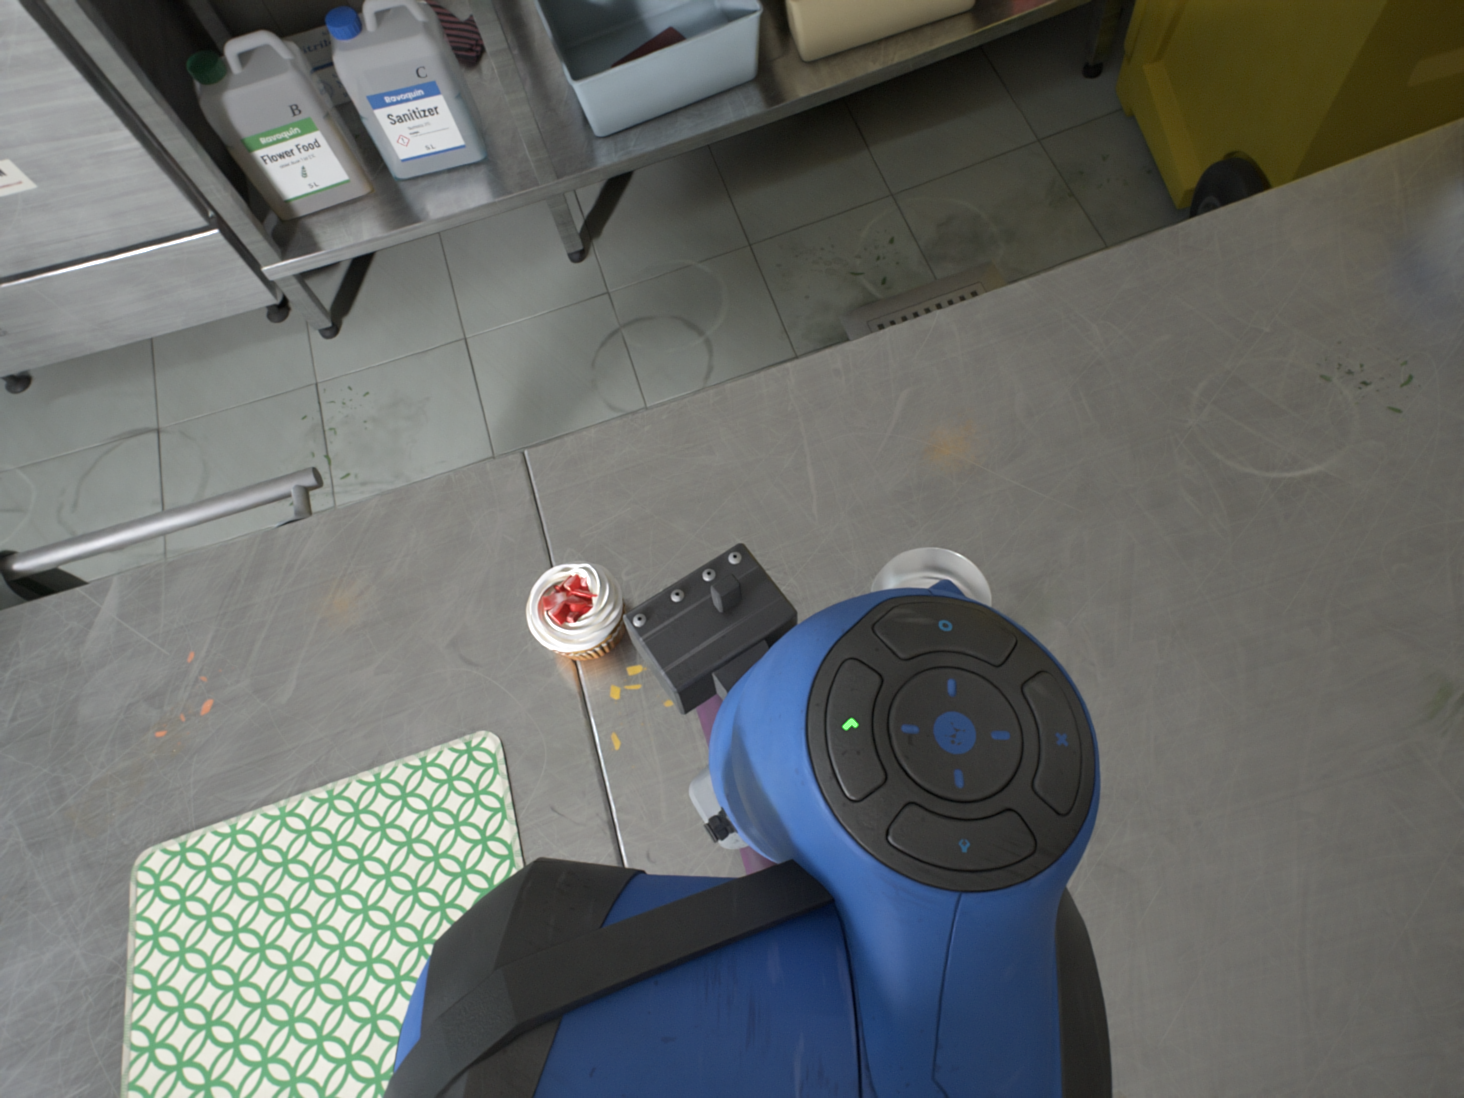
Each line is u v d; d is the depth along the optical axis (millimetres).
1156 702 611
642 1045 238
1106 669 623
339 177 1865
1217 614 631
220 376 2031
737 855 601
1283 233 753
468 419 1906
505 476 752
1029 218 1939
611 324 1967
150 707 702
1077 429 703
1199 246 759
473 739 655
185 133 1647
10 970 634
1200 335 724
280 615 722
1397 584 626
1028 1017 239
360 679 690
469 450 1873
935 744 229
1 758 699
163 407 2010
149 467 1947
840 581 674
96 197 1702
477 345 1987
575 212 2116
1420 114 1510
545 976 240
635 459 743
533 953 247
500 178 1895
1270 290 733
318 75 1982
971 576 639
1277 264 742
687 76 1857
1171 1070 528
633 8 2018
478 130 1882
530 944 249
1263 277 739
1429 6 1354
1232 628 625
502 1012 233
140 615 737
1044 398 719
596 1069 235
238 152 1776
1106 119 2021
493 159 1920
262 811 653
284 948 612
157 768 680
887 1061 237
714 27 1995
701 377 1879
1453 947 540
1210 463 678
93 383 2059
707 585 442
